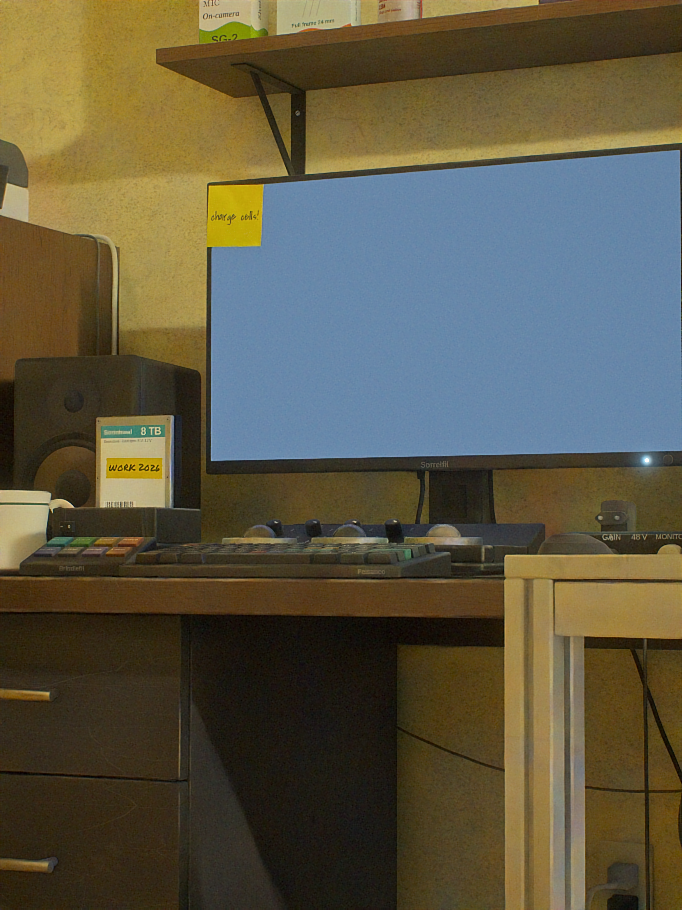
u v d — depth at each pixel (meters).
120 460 2.435
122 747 2.163
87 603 2.119
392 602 1.979
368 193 2.505
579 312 2.387
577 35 2.547
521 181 2.424
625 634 1.358
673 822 2.588
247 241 2.568
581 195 2.392
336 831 2.470
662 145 2.356
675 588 1.334
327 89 2.837
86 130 2.996
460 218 2.454
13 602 2.157
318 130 2.839
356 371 2.501
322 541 2.227
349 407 2.503
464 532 2.305
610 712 2.629
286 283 2.546
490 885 2.684
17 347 2.699
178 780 2.155
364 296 2.501
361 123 2.813
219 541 2.873
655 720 2.553
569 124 2.689
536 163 2.417
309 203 2.537
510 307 2.423
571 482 2.665
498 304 2.429
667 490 2.612
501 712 2.689
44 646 2.209
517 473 2.696
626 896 2.595
